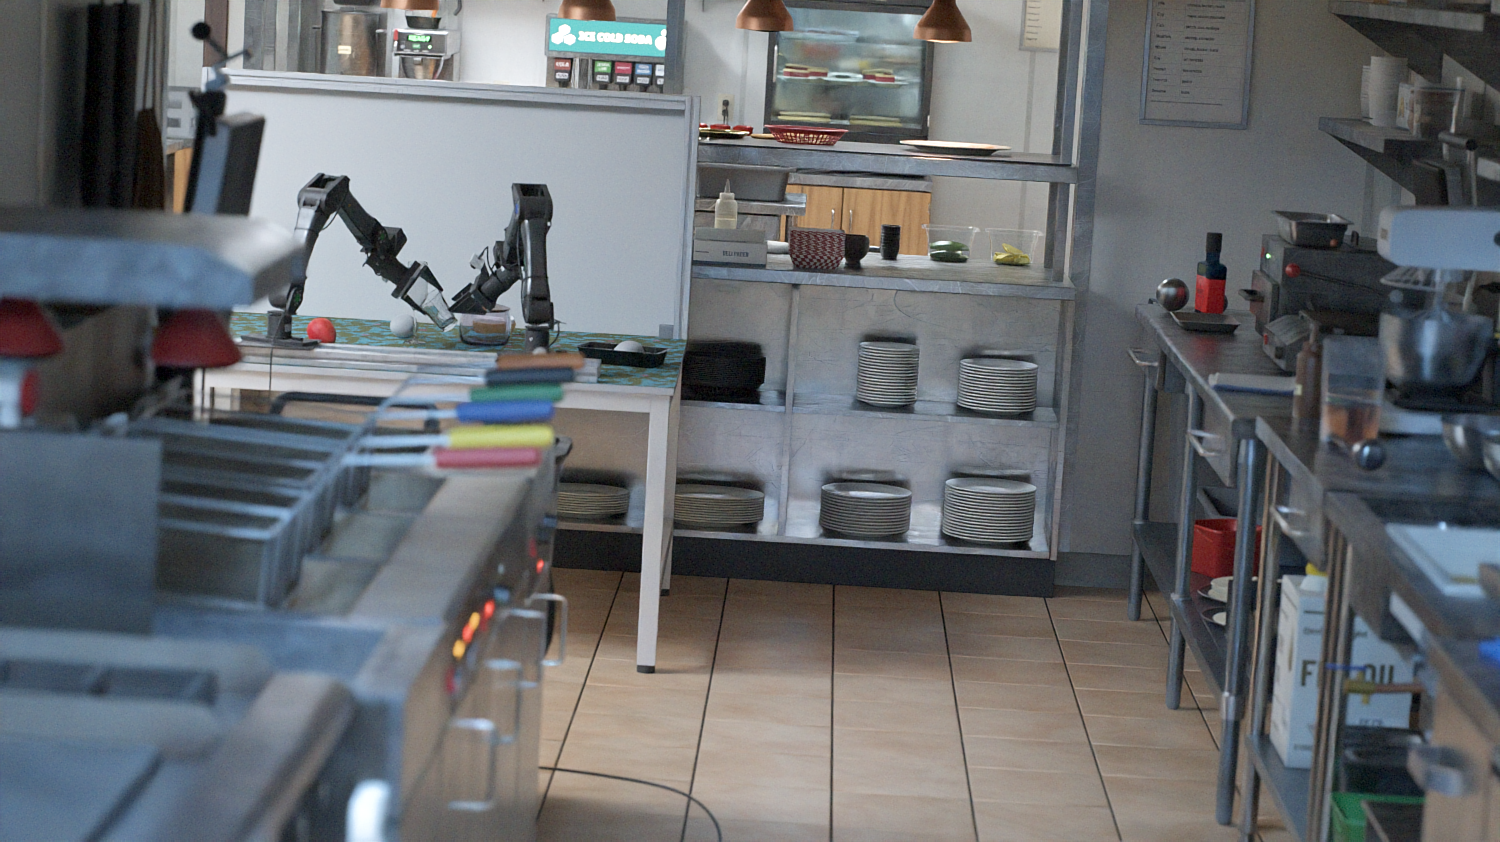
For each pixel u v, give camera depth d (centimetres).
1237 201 983.3
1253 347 848.5
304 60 1407.1
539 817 701.8
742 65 1439.2
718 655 871.9
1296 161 981.3
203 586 470.6
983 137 1441.1
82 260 391.8
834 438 1000.9
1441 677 462.4
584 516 983.0
